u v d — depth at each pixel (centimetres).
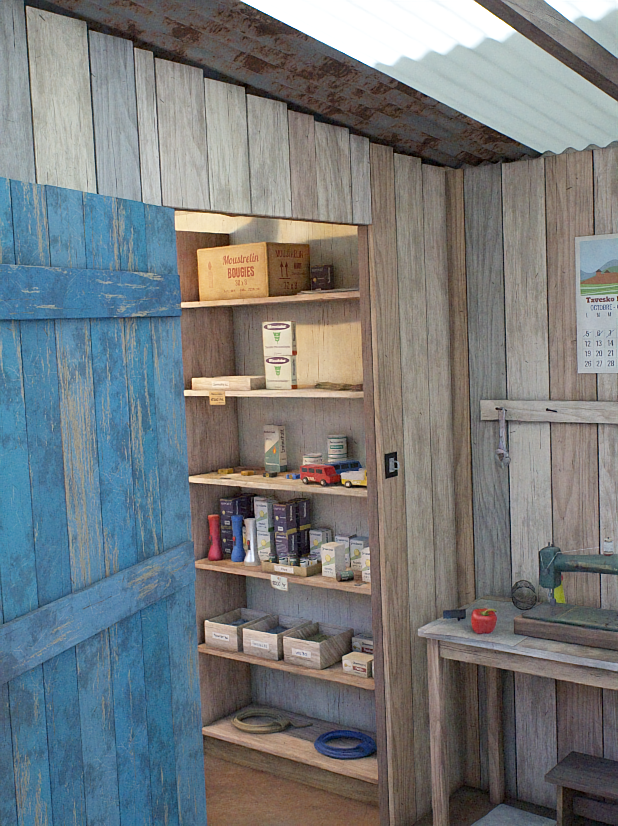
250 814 359.7
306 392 360.1
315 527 405.9
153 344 236.6
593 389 330.9
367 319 325.3
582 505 337.0
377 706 337.6
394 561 335.0
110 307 216.4
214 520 403.2
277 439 400.9
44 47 219.5
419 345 344.5
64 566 203.4
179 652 247.1
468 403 359.2
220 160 264.5
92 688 212.3
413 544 344.0
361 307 326.3
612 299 323.8
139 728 229.6
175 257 246.7
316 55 251.3
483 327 352.8
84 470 210.1
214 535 403.7
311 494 405.5
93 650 212.7
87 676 210.6
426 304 347.7
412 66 258.3
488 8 197.3
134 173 240.6
